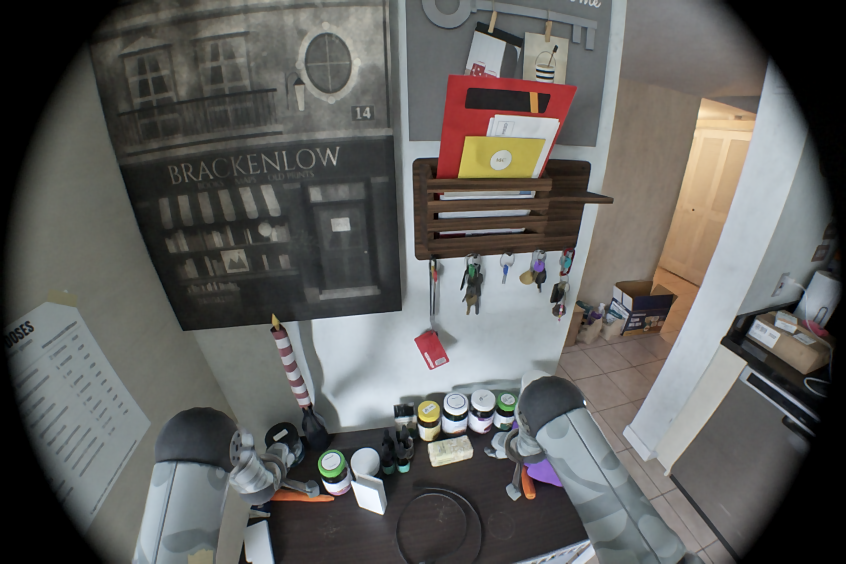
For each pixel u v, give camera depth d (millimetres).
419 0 387
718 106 2042
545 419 266
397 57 436
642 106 1857
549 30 425
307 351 676
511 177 478
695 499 1082
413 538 547
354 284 579
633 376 2022
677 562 149
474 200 481
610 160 2025
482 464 700
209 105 390
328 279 565
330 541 537
